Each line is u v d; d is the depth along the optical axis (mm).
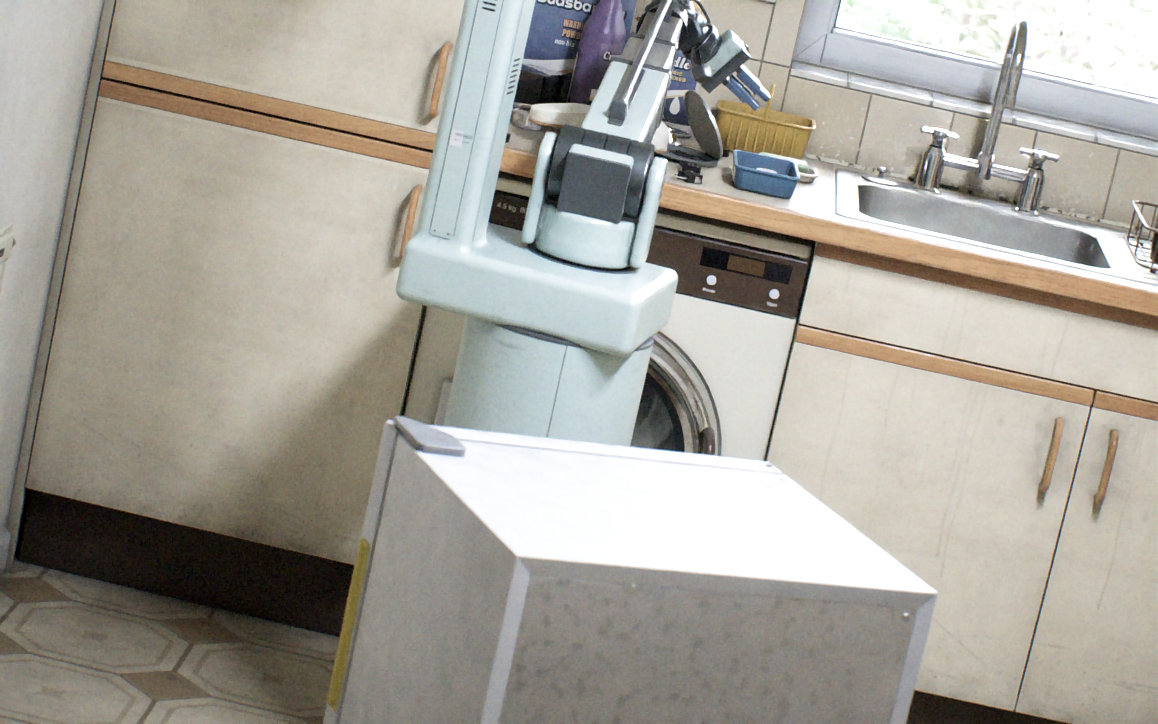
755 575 3329
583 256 4634
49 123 5108
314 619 5508
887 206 5708
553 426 4559
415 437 3545
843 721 3402
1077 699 5383
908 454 5341
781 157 5590
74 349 5405
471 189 4555
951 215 5704
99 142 5352
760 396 5361
